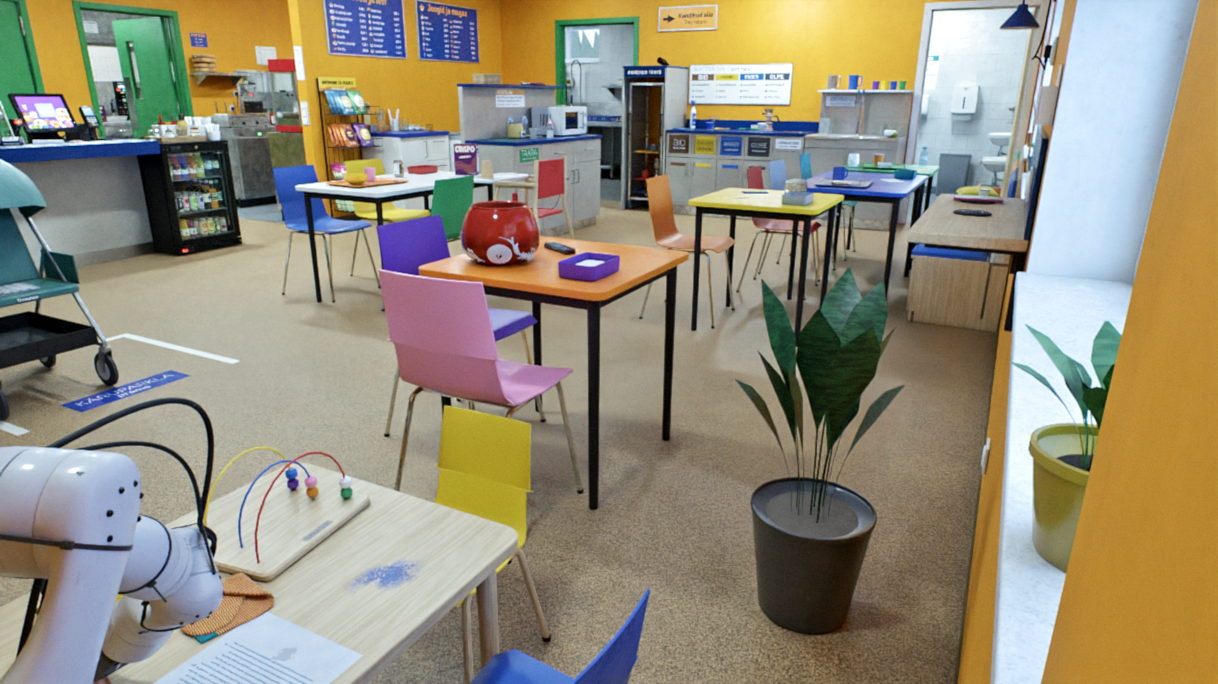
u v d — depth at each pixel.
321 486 1.507
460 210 4.512
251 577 1.239
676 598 2.024
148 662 1.062
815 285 5.353
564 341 4.126
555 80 9.444
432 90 8.675
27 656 0.496
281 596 1.202
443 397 2.626
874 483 2.631
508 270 2.442
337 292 5.116
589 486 2.430
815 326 1.665
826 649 1.841
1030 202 1.815
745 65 8.291
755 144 7.913
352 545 1.339
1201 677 0.191
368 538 1.360
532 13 9.340
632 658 1.173
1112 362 0.630
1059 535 0.629
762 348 4.029
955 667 1.785
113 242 6.021
